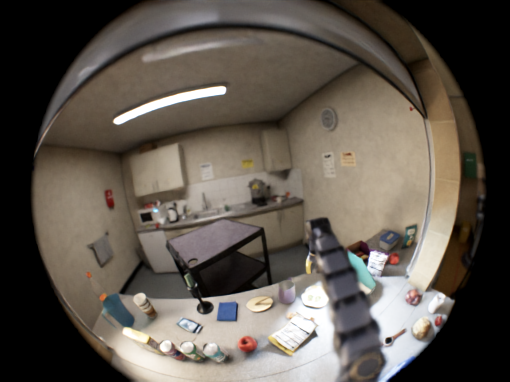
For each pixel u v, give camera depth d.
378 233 0.882
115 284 1.098
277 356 0.265
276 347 0.309
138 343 0.168
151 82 0.683
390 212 0.832
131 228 2.116
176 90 0.957
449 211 0.172
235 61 0.774
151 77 0.625
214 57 0.674
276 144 2.407
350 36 0.101
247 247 2.263
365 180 1.079
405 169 0.647
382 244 0.698
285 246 2.507
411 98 0.164
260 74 1.012
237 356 0.273
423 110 0.210
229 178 2.611
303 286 0.632
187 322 0.414
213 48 0.574
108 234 1.369
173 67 0.634
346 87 0.946
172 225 1.890
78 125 0.453
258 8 0.068
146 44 0.053
